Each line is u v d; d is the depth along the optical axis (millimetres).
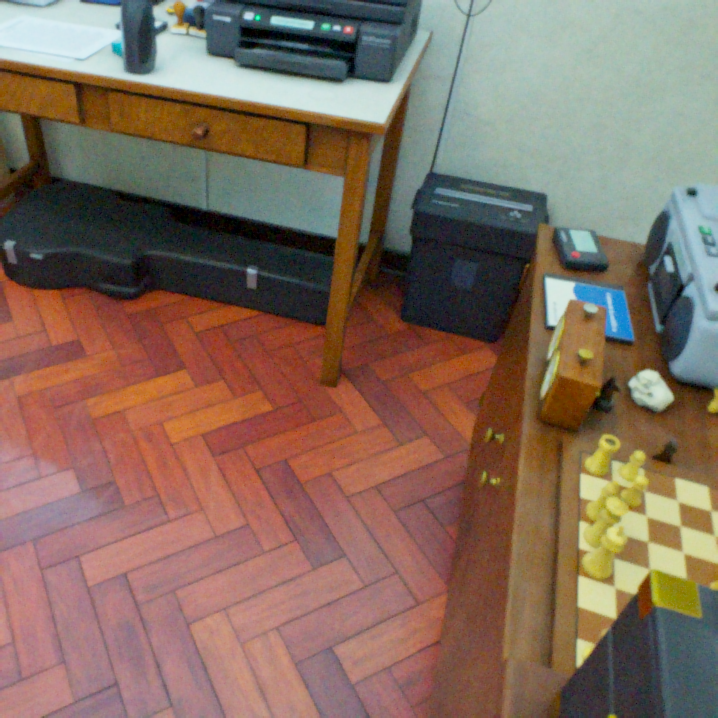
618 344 1021
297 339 1953
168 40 1609
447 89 1811
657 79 1633
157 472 1588
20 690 1221
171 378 1821
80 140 2318
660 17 1555
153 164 2278
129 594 1363
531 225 1702
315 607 1354
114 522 1485
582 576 718
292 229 2241
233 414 1731
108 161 2333
